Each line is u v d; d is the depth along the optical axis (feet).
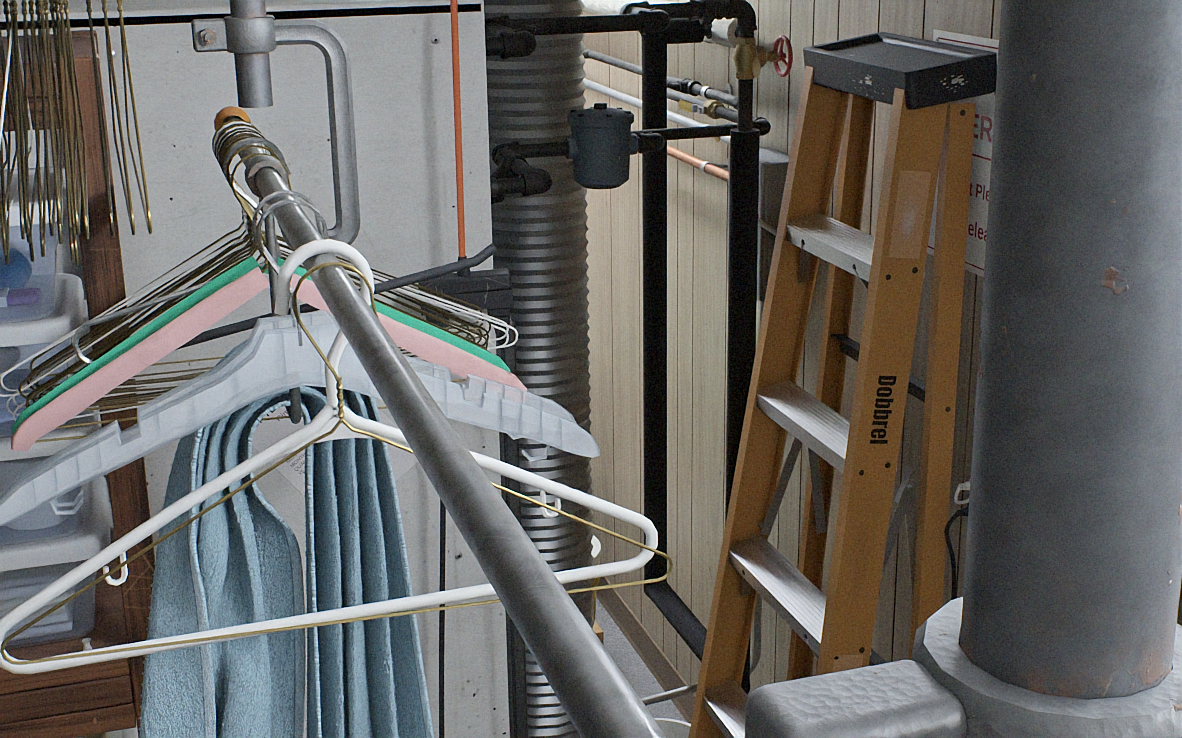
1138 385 0.576
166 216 5.683
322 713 4.223
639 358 13.236
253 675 3.935
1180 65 0.540
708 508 11.994
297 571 4.051
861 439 7.697
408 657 4.200
